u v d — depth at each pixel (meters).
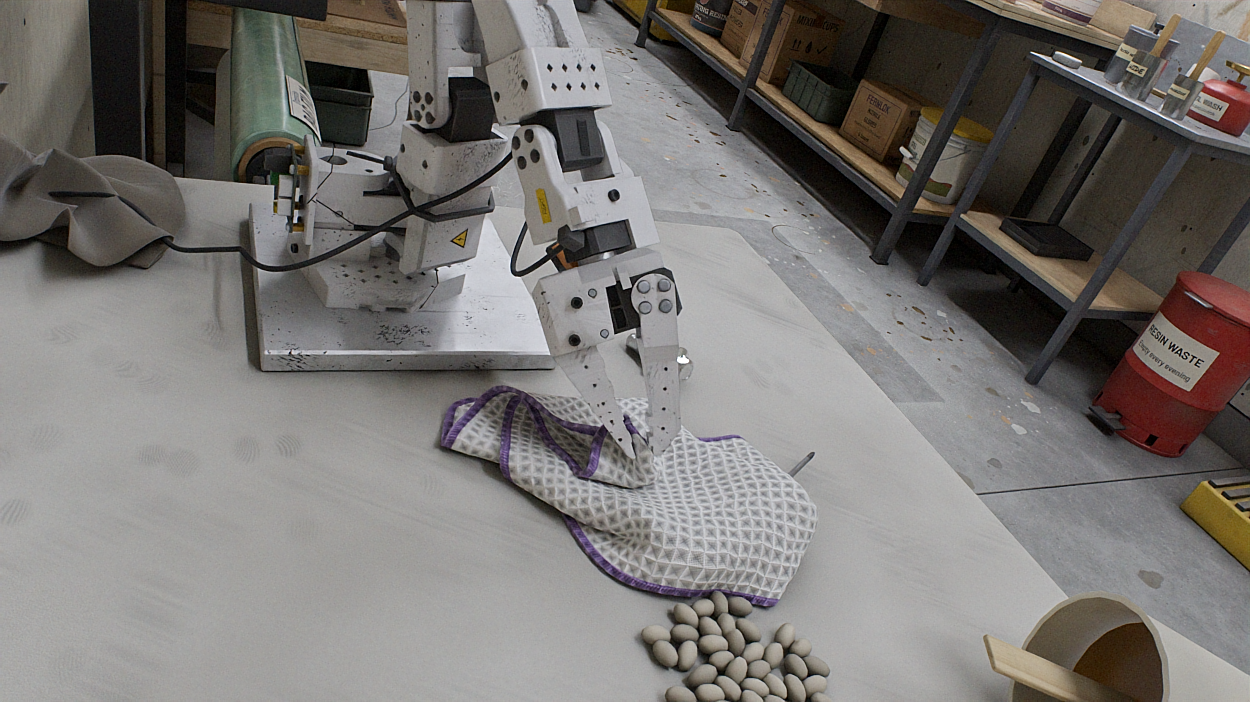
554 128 0.395
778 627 0.397
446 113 0.436
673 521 0.399
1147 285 2.662
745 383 0.571
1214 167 2.478
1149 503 2.067
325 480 0.393
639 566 0.390
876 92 3.151
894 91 3.177
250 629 0.320
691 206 2.833
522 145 0.395
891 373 2.248
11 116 0.796
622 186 0.417
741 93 3.646
